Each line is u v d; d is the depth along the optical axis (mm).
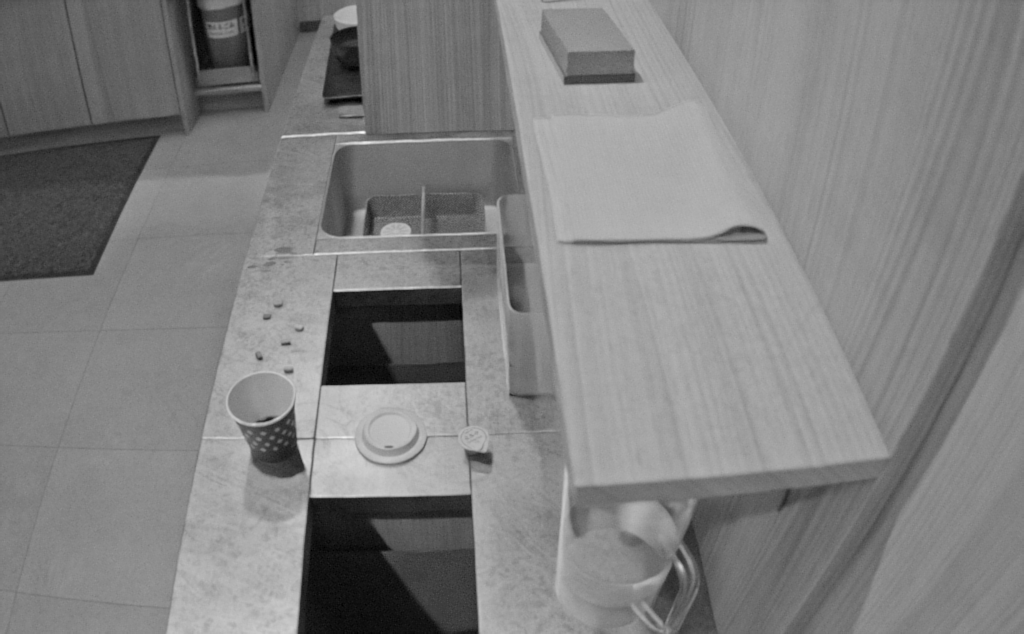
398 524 994
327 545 1022
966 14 309
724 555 707
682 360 467
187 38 2970
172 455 1904
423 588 1056
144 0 2658
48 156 2994
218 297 2346
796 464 409
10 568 1610
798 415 435
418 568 1022
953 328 349
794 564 544
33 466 1844
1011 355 325
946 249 352
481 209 1409
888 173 406
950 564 370
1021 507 311
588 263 531
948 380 371
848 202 459
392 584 1046
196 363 2143
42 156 2995
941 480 387
